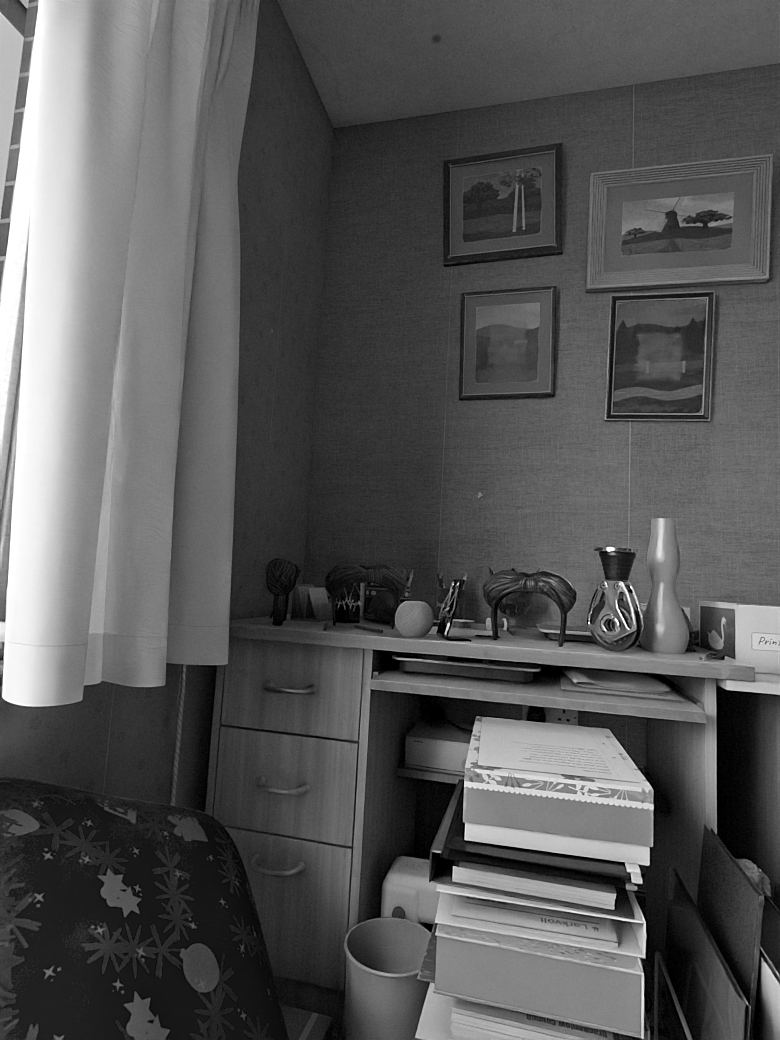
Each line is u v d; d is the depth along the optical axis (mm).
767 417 1583
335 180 1991
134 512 848
